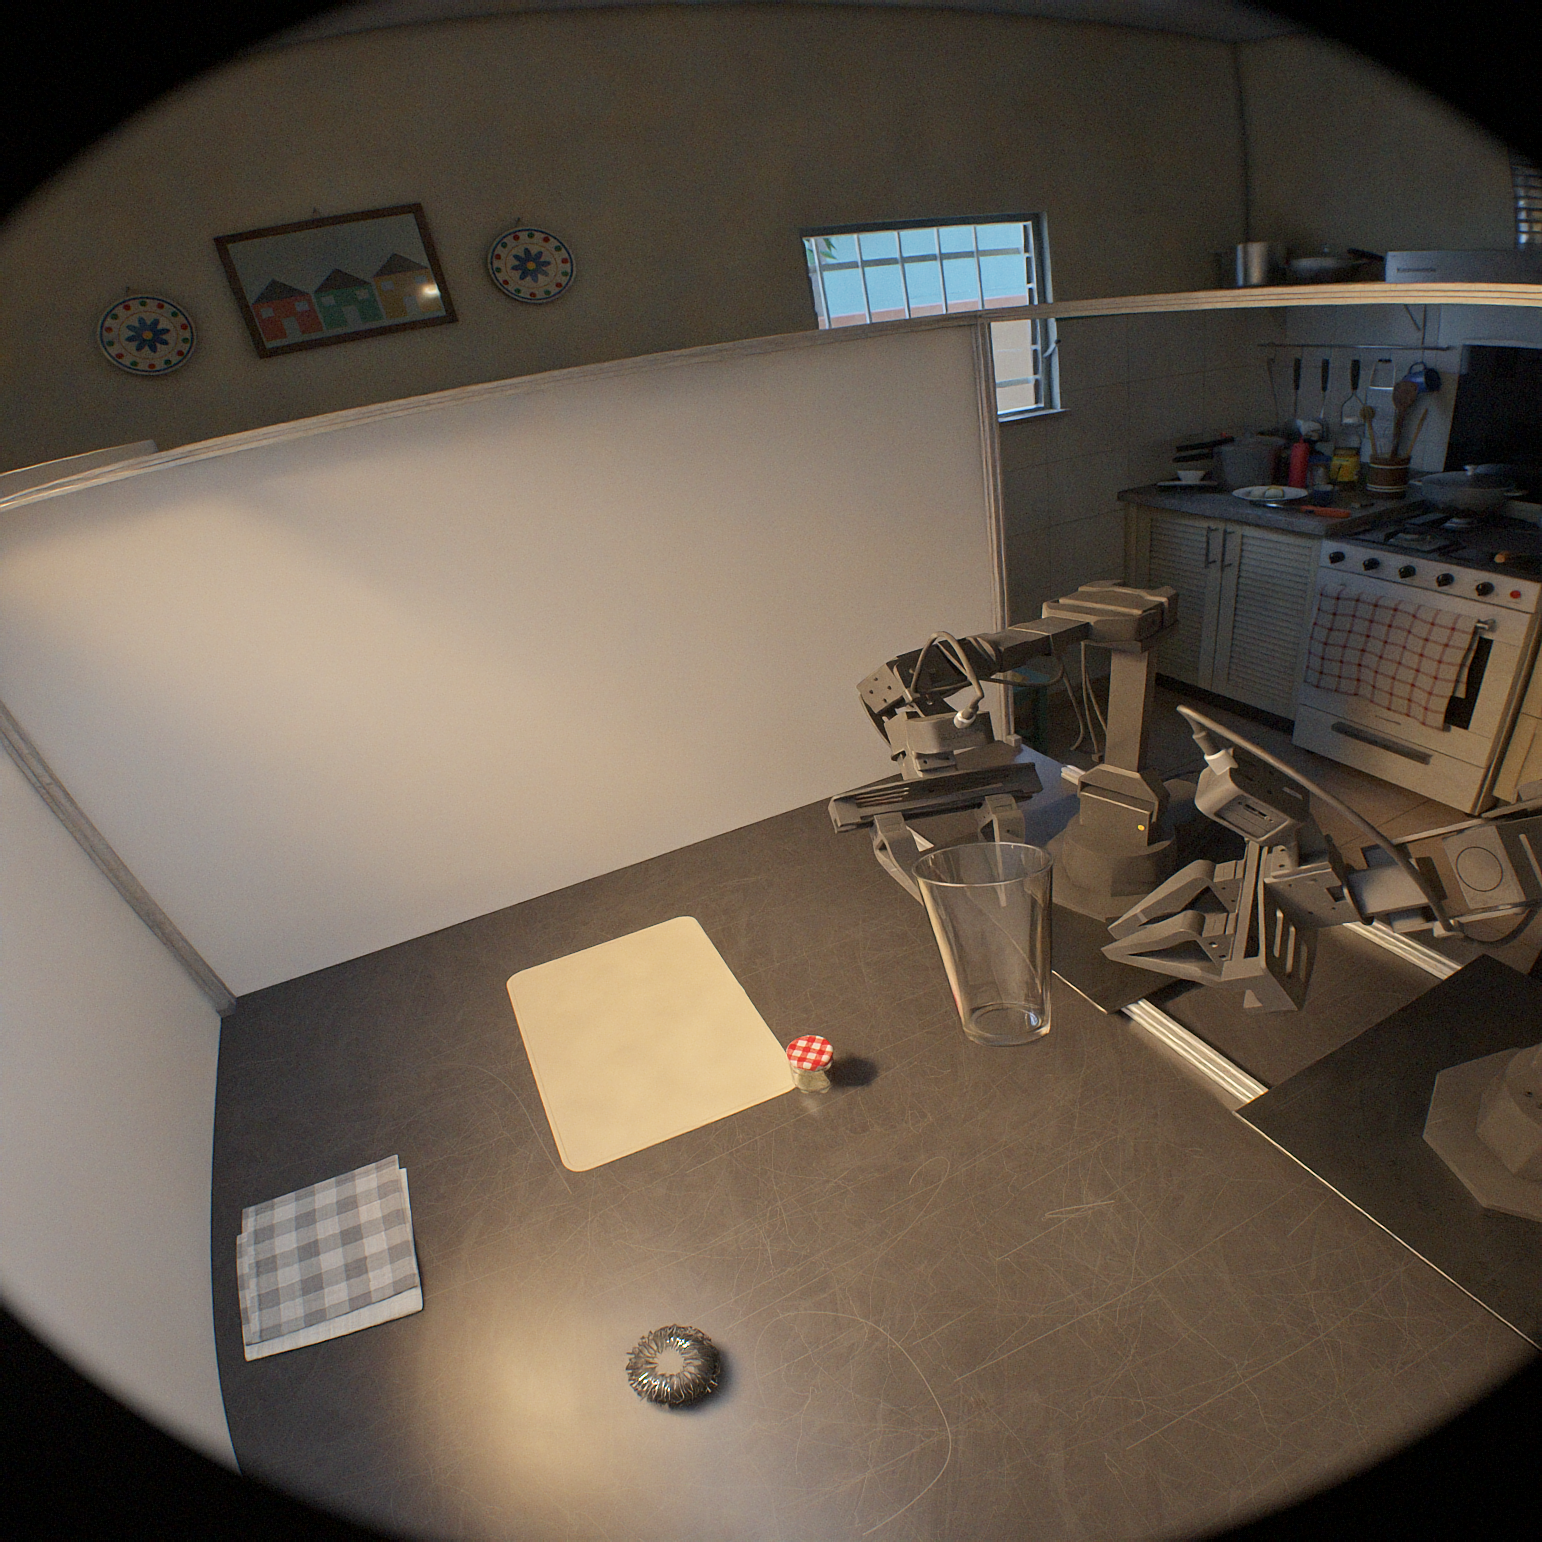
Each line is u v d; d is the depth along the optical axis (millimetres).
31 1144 599
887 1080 881
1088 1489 508
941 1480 531
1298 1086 770
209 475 841
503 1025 1029
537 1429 595
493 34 1619
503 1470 564
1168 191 2495
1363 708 2455
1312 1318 594
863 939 1085
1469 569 2009
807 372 1058
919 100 2068
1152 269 2613
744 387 1035
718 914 1171
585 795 1218
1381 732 2438
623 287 2031
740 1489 541
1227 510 2610
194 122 1471
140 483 816
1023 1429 558
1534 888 374
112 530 825
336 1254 750
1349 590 2270
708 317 2151
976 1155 786
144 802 967
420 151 1701
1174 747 2935
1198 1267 652
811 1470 550
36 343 1567
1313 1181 703
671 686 1192
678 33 1767
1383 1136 705
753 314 2194
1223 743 2914
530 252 1902
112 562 839
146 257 1582
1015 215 2379
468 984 1106
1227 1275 641
